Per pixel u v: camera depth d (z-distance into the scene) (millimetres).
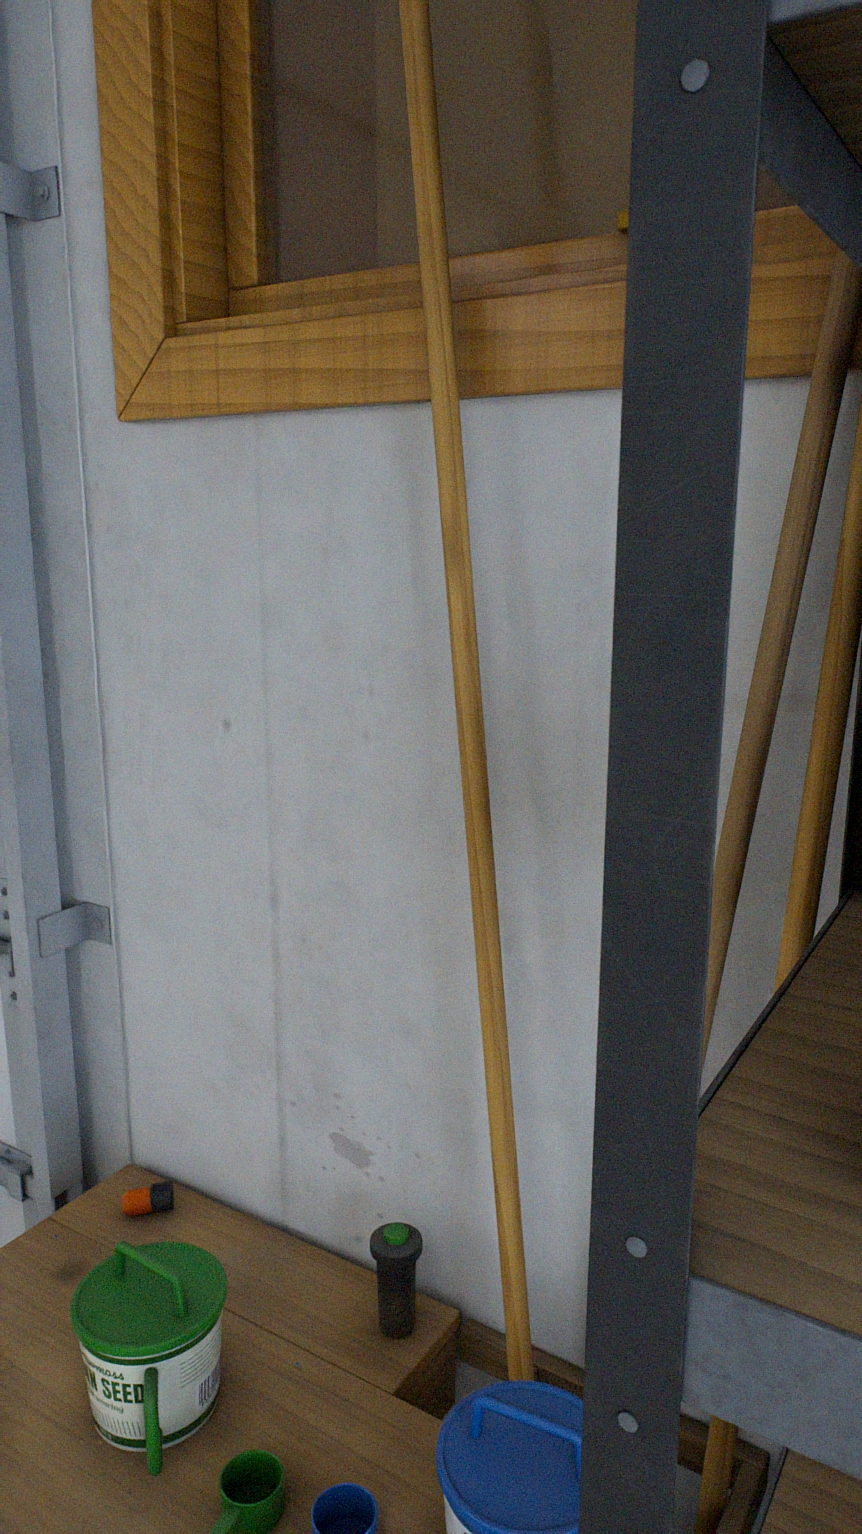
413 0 842
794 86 424
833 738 775
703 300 311
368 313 956
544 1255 1074
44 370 1217
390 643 1033
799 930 807
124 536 1199
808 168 455
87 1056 1419
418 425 971
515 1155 980
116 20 1044
